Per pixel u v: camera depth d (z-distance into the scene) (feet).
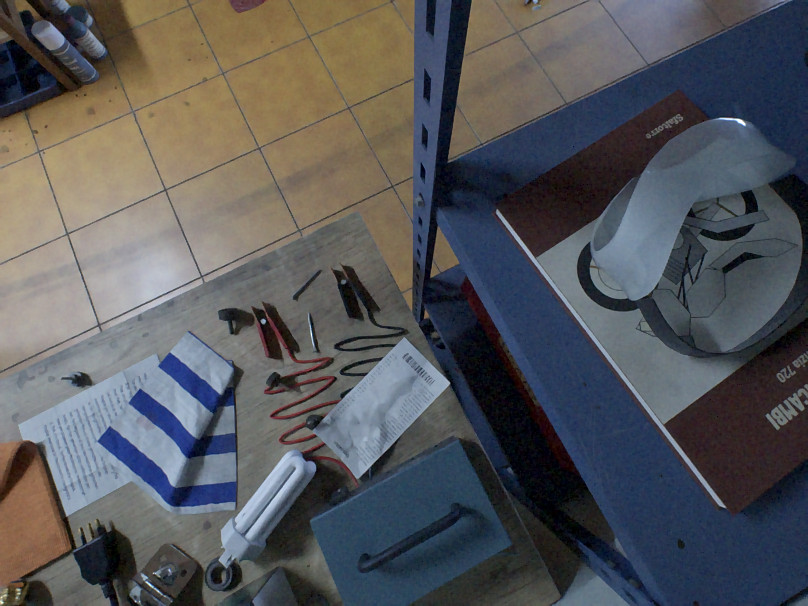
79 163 4.723
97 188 4.650
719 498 1.036
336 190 4.609
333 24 5.115
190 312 1.790
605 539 1.773
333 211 4.553
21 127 4.839
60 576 1.566
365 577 1.348
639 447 1.119
